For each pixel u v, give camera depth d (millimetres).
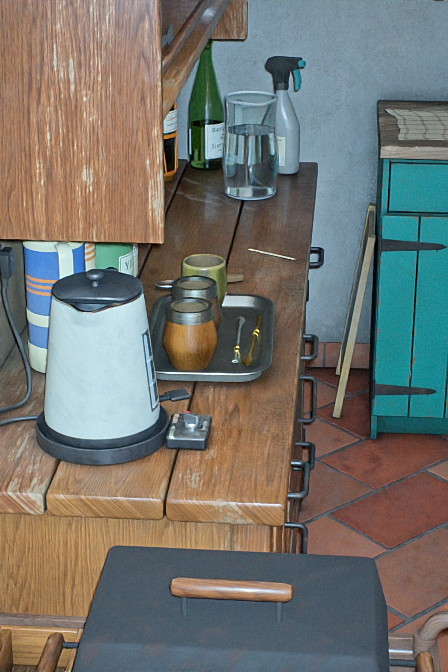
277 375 2022
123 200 1638
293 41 3878
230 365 2052
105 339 1717
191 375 1991
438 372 3679
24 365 2056
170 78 1790
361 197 4039
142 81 1579
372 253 3719
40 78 1588
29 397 1927
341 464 3662
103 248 2224
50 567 1770
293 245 2578
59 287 1743
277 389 1976
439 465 3657
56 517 1740
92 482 1717
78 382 1736
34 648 1651
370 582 1485
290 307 2279
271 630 1401
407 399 3718
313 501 3476
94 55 1572
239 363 2059
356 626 1408
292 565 1516
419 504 3462
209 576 1496
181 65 1870
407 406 3727
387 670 1437
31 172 1634
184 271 2171
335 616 1425
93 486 1707
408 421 3817
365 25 3843
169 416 1893
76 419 1752
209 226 2686
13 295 2146
